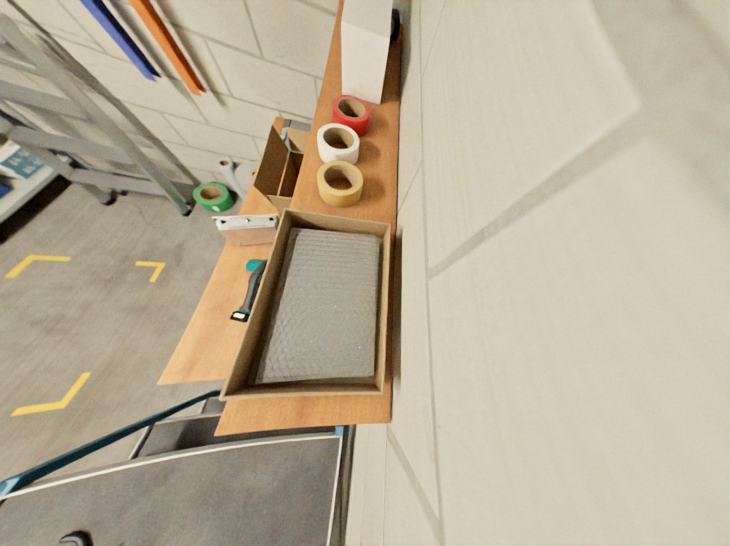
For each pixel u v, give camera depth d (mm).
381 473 396
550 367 109
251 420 328
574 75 121
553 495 108
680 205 78
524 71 157
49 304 1463
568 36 130
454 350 194
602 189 97
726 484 70
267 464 700
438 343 226
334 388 322
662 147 85
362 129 599
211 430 963
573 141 113
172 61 1043
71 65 1223
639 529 84
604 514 92
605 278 92
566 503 103
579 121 113
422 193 354
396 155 618
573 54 124
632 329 84
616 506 88
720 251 71
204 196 1837
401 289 407
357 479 636
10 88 1217
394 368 389
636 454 83
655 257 81
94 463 1258
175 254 1676
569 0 136
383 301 387
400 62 811
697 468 73
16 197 1556
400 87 778
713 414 70
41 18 1094
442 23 369
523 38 165
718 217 72
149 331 1473
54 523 627
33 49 1093
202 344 773
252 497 674
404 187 497
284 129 1198
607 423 89
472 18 257
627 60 102
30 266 1524
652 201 83
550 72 136
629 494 85
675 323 76
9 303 1446
